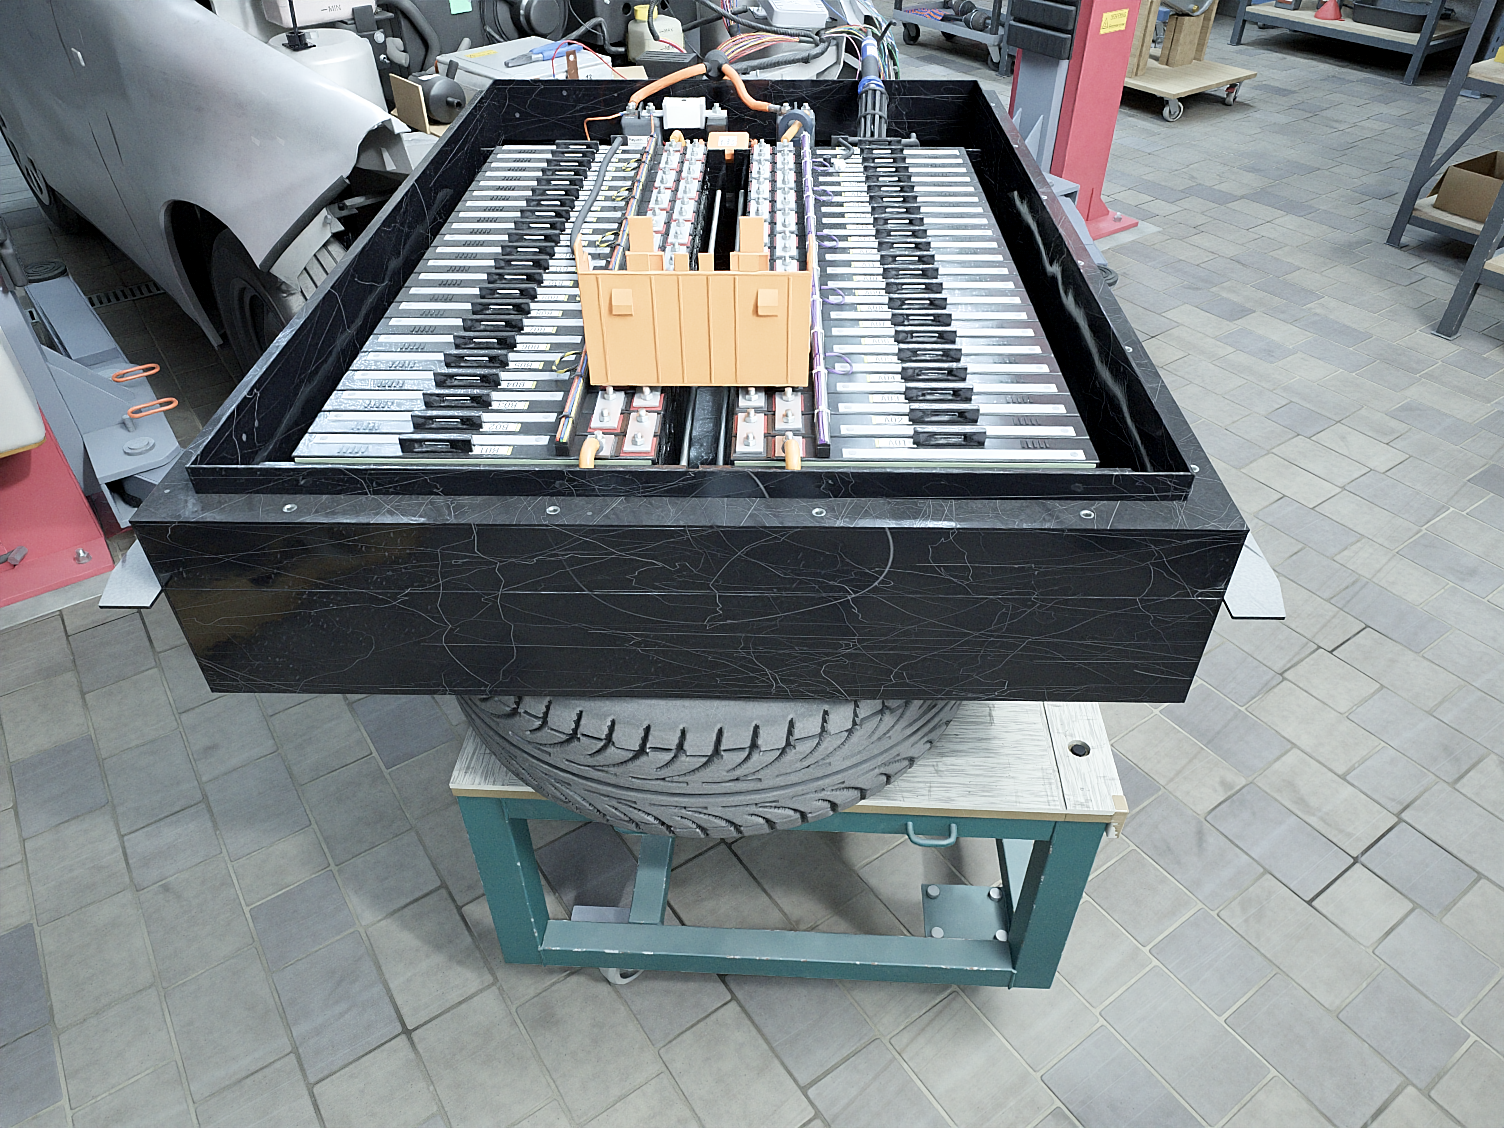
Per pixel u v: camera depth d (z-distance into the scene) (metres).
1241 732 1.716
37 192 3.337
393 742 1.706
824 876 1.504
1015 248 1.490
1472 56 2.929
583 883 1.497
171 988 1.375
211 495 0.795
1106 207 3.436
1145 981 1.378
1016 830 1.054
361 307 1.107
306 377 0.978
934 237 1.196
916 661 0.848
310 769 1.662
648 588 0.803
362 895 1.483
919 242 1.153
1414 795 1.613
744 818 0.942
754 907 1.465
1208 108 4.459
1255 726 1.726
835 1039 1.318
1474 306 2.954
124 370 2.190
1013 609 0.810
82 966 1.400
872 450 0.846
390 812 1.595
